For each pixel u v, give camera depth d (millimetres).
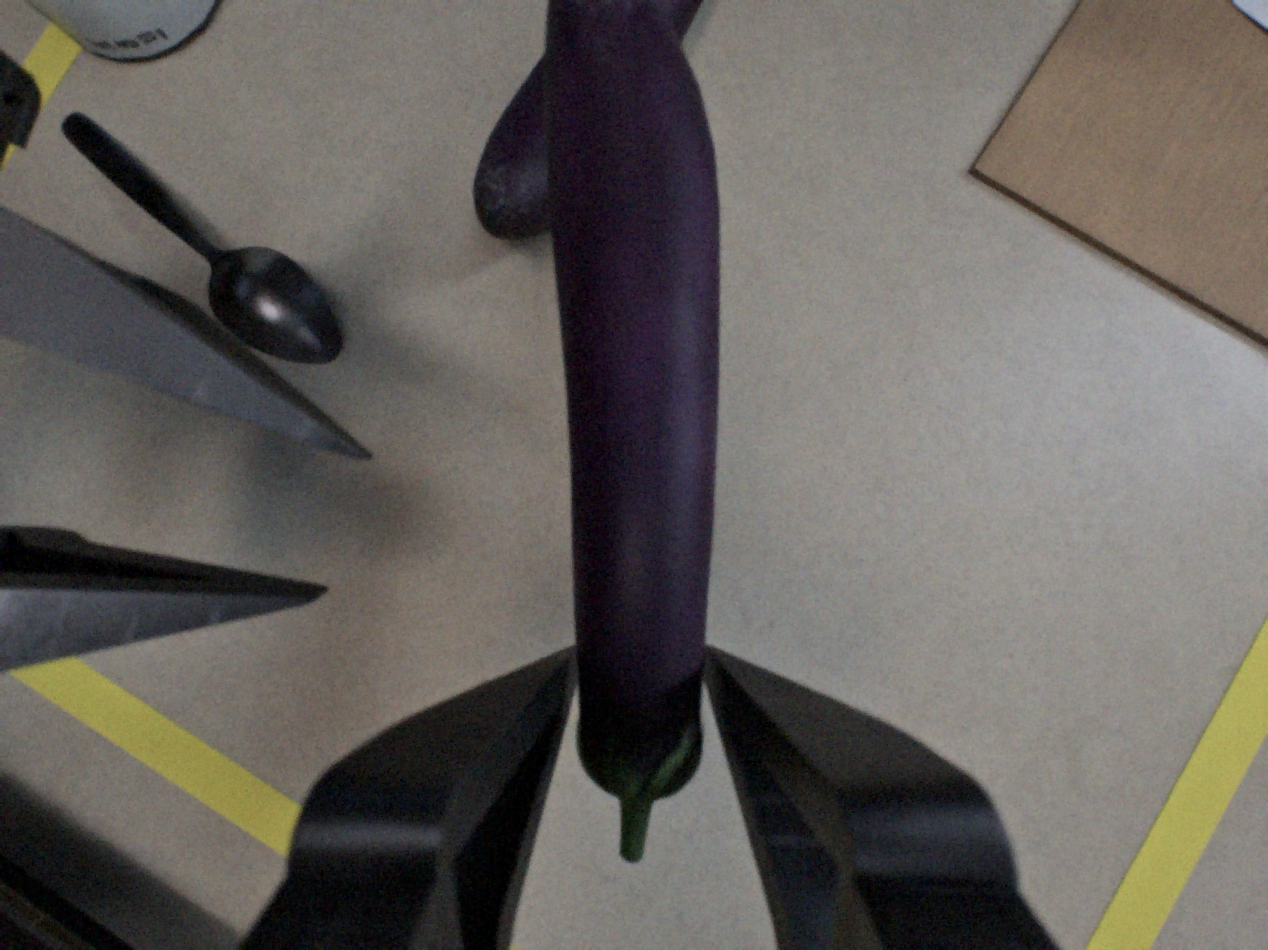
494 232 185
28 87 103
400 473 220
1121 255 213
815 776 67
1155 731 204
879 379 217
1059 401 214
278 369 225
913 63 225
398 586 217
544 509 218
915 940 52
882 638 210
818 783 66
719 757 209
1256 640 205
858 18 227
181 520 222
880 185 222
